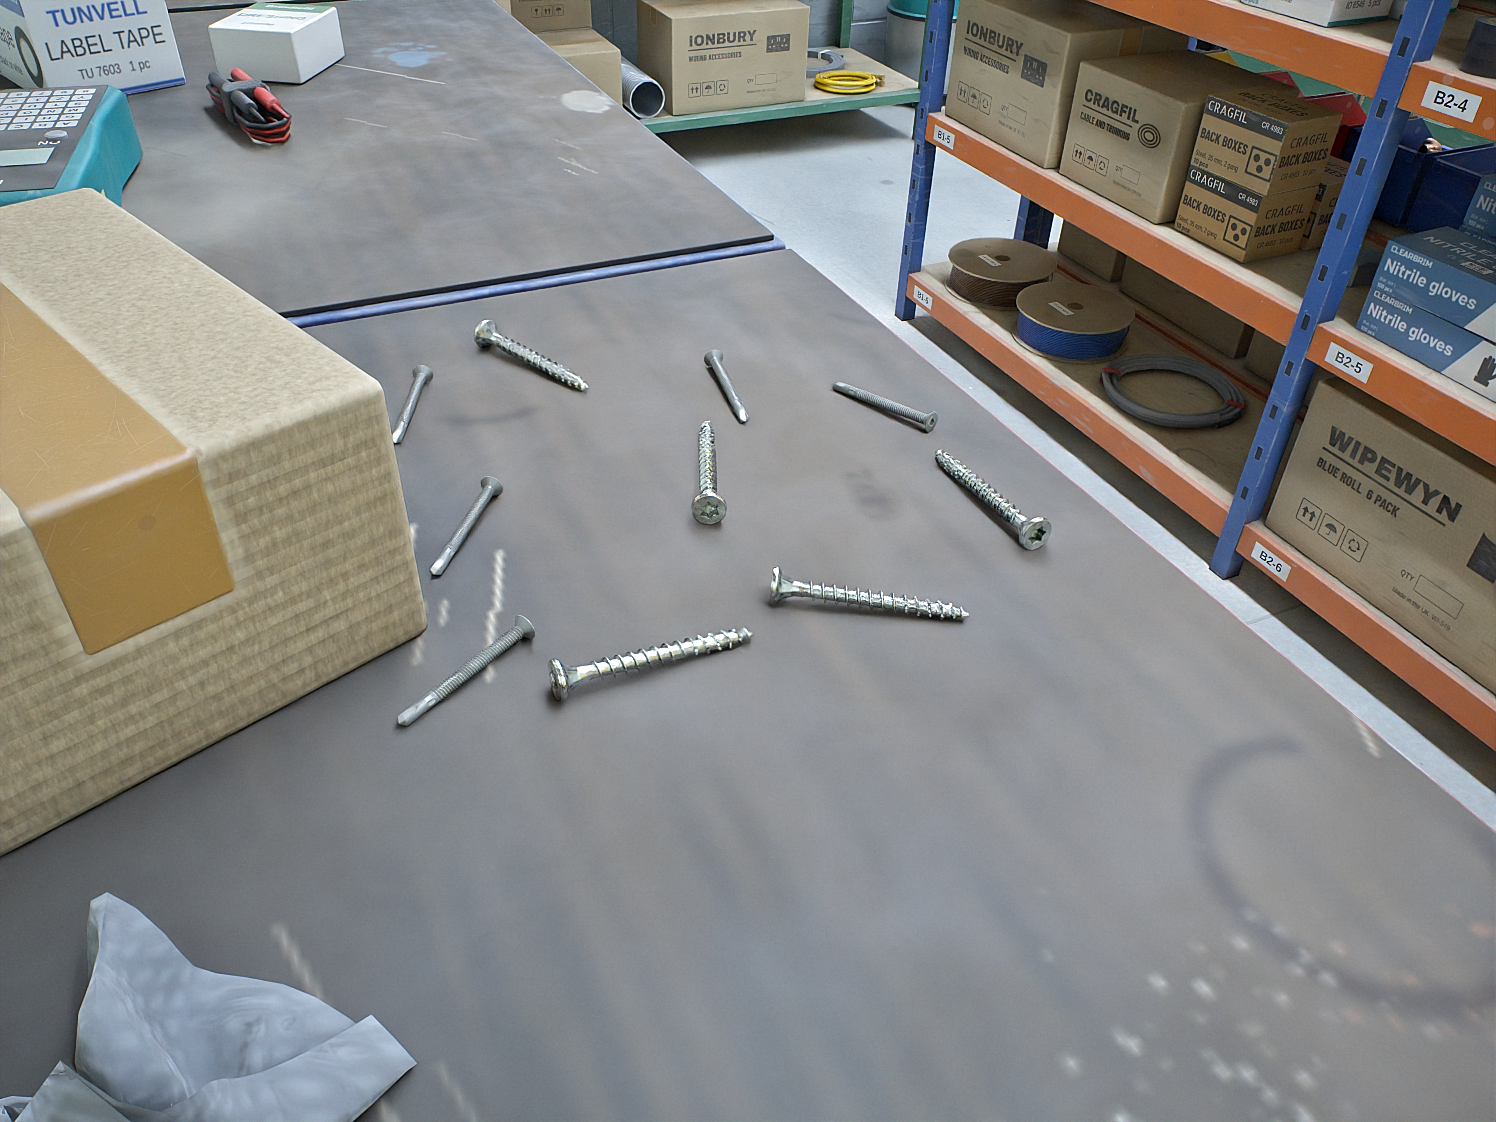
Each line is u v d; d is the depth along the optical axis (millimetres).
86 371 340
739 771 355
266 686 360
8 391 330
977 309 2506
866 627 410
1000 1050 285
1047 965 304
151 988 276
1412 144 2085
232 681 350
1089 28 2048
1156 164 1920
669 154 802
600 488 475
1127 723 375
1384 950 310
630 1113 270
